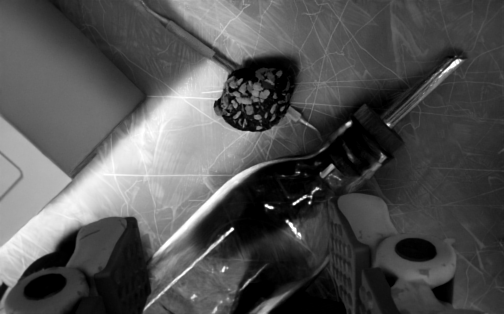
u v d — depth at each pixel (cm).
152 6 30.1
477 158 30.7
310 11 28.3
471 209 32.6
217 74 31.4
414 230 34.3
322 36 28.9
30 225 41.8
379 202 11.6
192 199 36.9
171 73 32.1
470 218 32.9
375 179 32.9
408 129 30.7
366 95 30.1
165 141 34.8
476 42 27.3
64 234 41.6
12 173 25.2
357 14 27.9
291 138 32.7
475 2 26.3
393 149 28.0
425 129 30.5
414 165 31.8
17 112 24.6
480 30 27.0
